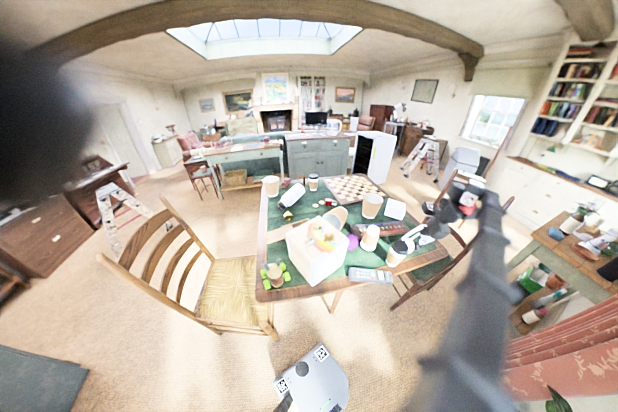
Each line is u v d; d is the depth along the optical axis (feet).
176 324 2.817
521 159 4.717
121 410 1.323
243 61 11.880
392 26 4.934
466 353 0.242
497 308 0.304
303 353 2.535
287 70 15.334
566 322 0.903
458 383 0.197
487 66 5.532
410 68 11.105
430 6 3.825
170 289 3.537
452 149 9.343
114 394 1.473
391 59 11.029
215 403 1.748
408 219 2.454
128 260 1.323
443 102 9.155
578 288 1.013
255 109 16.038
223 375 2.136
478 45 5.307
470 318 0.305
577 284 1.032
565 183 3.217
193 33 7.053
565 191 3.248
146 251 4.592
